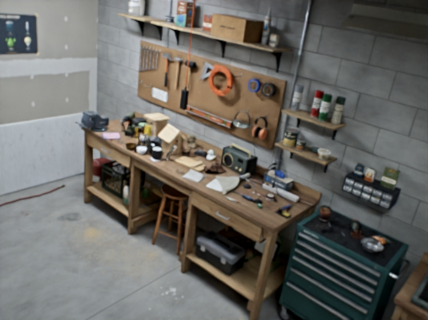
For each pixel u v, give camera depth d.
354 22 1.417
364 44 2.847
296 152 3.161
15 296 3.146
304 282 3.043
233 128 3.747
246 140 3.712
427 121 2.689
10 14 4.015
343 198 3.205
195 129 4.105
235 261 3.358
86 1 4.571
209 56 3.783
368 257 2.707
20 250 3.648
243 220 3.010
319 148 3.200
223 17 3.262
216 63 3.713
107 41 4.729
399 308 2.508
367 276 2.693
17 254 3.594
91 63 4.892
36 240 3.808
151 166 3.569
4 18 3.986
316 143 3.255
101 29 4.754
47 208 4.328
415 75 2.679
